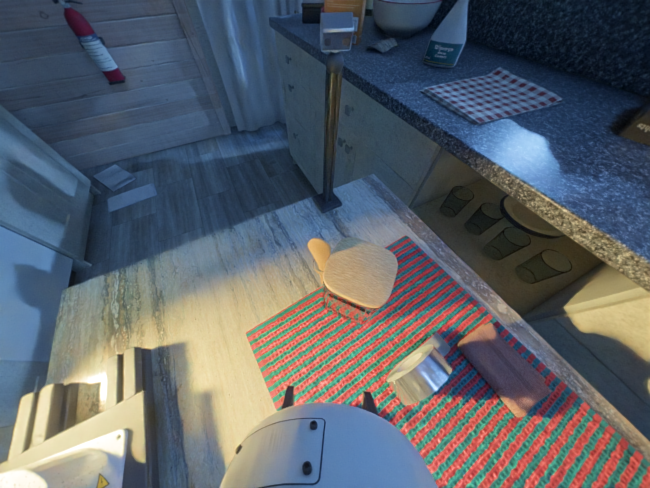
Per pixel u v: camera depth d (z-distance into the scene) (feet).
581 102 1.748
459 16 1.904
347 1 2.380
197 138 6.715
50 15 3.982
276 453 0.200
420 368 0.866
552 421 0.990
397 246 1.541
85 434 0.873
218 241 1.591
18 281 2.992
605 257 1.034
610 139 1.444
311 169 4.684
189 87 5.673
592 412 1.006
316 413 0.241
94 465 0.760
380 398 1.044
